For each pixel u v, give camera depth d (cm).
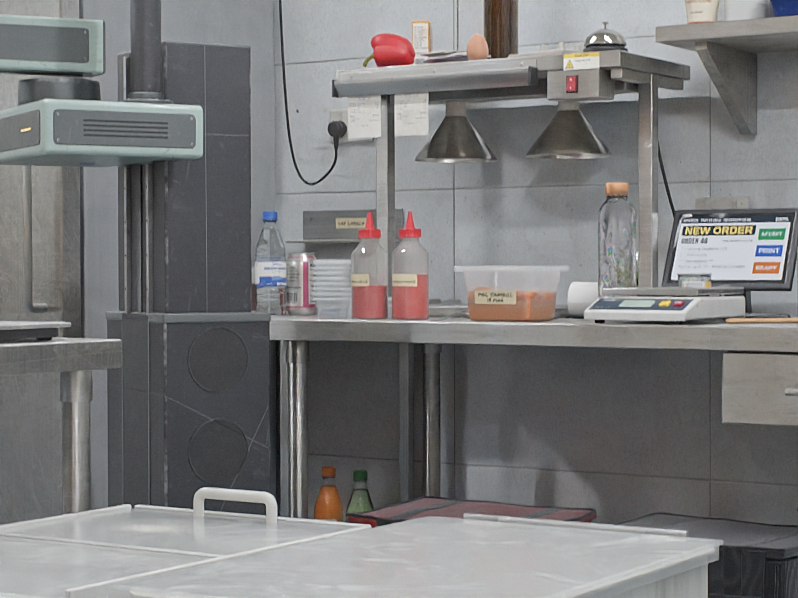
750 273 347.5
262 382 326.3
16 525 235.6
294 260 384.4
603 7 384.6
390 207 388.3
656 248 356.7
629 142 381.8
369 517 361.5
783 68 363.7
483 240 400.9
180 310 321.4
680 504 376.9
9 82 374.3
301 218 426.8
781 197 364.3
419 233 348.6
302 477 359.2
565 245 390.2
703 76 372.8
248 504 325.3
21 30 315.1
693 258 354.4
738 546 320.5
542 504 394.1
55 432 369.0
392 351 414.0
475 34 364.4
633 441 382.5
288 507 370.3
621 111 382.7
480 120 400.8
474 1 401.2
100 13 376.3
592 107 386.3
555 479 392.3
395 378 413.7
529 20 394.0
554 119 364.1
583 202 387.8
